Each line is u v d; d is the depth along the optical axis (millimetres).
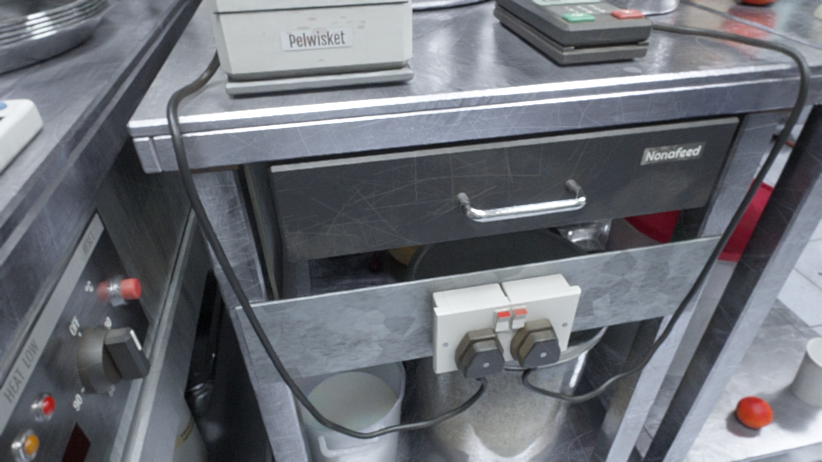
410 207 425
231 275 401
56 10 397
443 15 571
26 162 274
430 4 580
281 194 393
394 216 427
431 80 399
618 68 417
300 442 619
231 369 1052
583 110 405
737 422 938
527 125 402
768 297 606
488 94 380
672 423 782
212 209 411
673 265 561
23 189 253
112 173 387
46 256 262
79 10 424
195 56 458
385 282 1266
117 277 362
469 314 487
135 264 408
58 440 267
